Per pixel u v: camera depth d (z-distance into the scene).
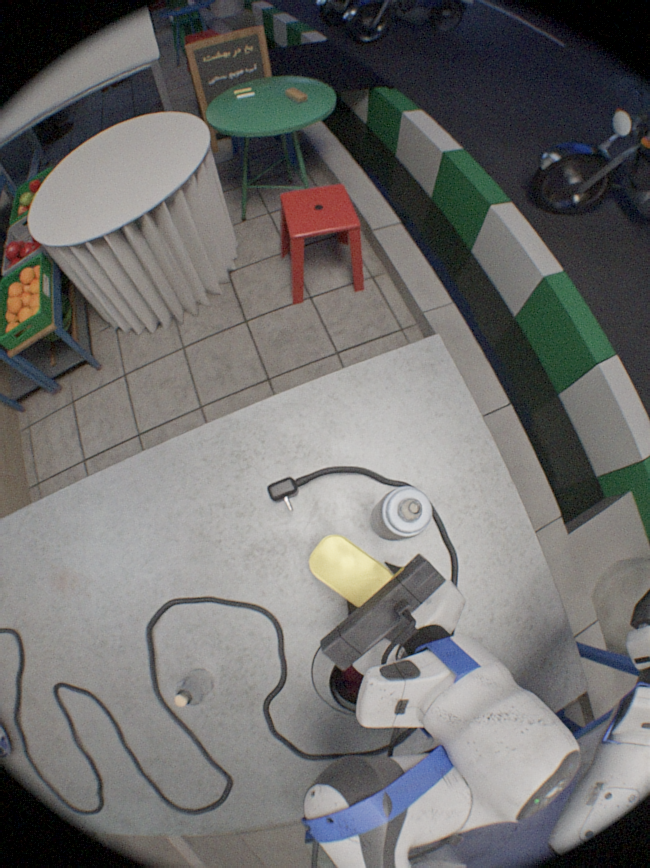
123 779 0.455
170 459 0.599
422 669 0.307
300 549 0.571
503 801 0.192
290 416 0.618
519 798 0.184
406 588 0.350
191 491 0.588
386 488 0.594
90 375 1.780
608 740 0.236
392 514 0.441
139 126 1.288
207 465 0.598
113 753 0.469
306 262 1.938
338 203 1.518
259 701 0.512
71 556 0.556
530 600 0.553
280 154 2.166
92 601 0.540
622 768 0.205
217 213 1.517
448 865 0.493
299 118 1.291
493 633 0.542
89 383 1.769
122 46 1.194
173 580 0.555
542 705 0.251
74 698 0.492
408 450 0.608
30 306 1.325
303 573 0.563
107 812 0.426
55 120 2.395
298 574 0.562
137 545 0.565
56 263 1.463
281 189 2.075
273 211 2.031
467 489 0.595
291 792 0.469
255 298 1.883
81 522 0.570
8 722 0.458
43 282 1.330
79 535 0.565
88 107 2.511
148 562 0.560
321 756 0.484
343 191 1.537
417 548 0.574
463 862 0.503
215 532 0.574
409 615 0.315
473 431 0.617
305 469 0.599
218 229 1.612
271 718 0.502
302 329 1.842
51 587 0.540
